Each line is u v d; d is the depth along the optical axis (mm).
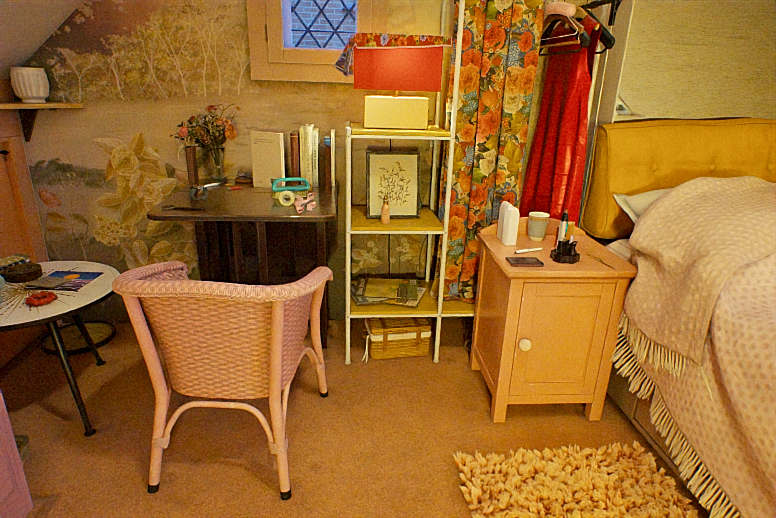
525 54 1959
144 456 1629
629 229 1961
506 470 1576
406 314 2147
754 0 1916
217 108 2195
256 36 2069
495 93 1985
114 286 1302
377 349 2220
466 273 2263
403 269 2537
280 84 2184
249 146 2263
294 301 1392
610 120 2040
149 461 1608
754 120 2005
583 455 1656
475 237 2193
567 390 1820
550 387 1810
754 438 1184
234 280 2478
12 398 1896
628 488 1519
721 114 2059
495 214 2166
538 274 1620
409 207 2134
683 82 2000
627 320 1668
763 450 1162
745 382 1226
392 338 2214
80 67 2092
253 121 2227
